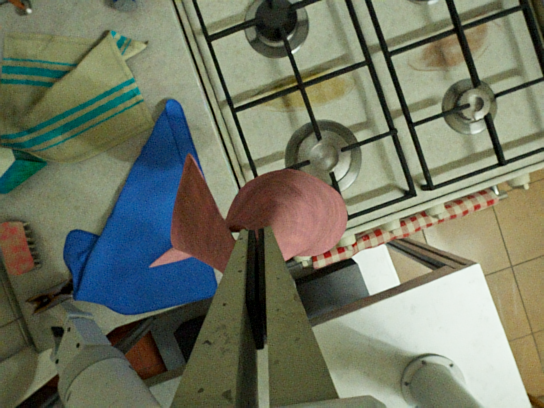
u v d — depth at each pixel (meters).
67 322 0.435
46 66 0.541
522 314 1.436
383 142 0.581
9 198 0.556
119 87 0.539
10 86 0.544
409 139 0.579
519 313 1.436
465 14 0.564
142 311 0.558
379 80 0.575
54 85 0.518
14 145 0.546
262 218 0.128
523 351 1.445
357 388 0.642
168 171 0.543
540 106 0.569
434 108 0.575
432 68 0.571
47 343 0.568
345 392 0.643
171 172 0.543
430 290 0.626
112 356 0.367
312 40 0.575
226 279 0.076
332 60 0.576
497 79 0.569
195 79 0.535
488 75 0.569
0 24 0.540
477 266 0.621
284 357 0.052
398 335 0.633
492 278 1.432
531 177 1.403
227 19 0.577
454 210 0.713
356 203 0.588
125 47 0.527
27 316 0.567
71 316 0.438
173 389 0.653
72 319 0.430
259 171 0.590
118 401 0.303
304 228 0.164
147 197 0.541
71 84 0.527
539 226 1.413
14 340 0.549
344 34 0.572
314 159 0.576
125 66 0.530
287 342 0.055
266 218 0.127
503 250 1.423
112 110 0.541
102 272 0.546
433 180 0.582
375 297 0.662
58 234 0.557
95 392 0.316
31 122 0.533
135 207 0.545
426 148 0.579
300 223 0.155
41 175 0.552
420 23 0.567
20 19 0.539
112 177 0.549
